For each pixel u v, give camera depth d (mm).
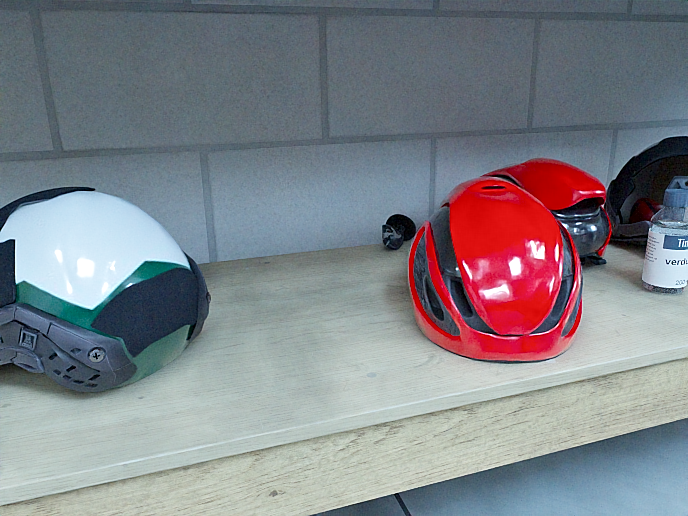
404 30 978
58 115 843
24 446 443
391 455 511
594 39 1104
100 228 513
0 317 476
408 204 1076
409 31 981
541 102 1106
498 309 540
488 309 542
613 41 1119
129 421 474
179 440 445
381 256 936
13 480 403
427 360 568
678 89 1206
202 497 459
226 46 891
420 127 1038
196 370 560
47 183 865
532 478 754
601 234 792
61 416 484
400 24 972
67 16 811
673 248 707
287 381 533
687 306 690
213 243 976
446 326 578
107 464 418
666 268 717
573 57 1100
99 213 525
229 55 897
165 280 539
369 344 608
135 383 537
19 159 845
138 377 535
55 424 472
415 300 633
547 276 545
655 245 722
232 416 477
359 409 483
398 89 1004
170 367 567
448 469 538
